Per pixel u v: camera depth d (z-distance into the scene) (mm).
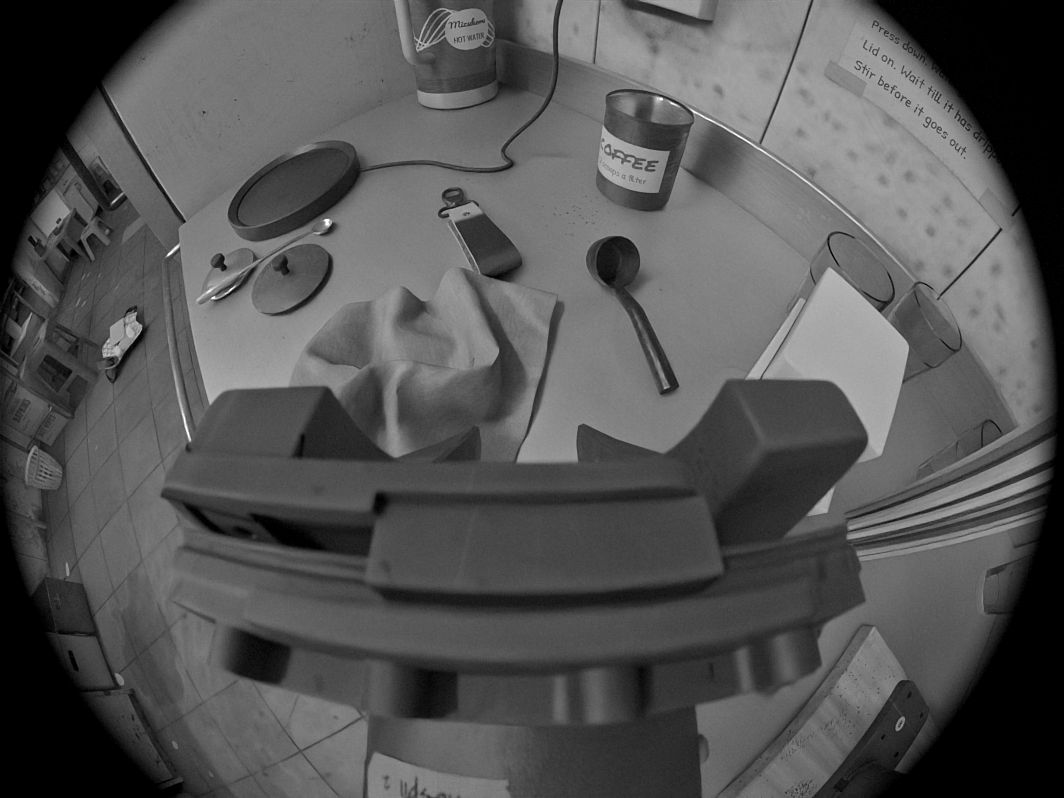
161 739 630
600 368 283
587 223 348
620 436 262
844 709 154
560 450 258
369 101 511
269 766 692
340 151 403
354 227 353
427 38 355
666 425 265
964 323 211
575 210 356
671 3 227
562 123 440
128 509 1020
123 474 1079
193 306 321
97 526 969
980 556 195
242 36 273
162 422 1183
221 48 265
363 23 378
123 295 1536
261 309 303
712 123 326
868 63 150
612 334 295
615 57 358
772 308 311
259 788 638
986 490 103
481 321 254
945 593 189
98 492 1034
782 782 136
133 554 947
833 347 149
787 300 316
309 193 362
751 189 347
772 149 302
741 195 364
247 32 273
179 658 809
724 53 258
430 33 347
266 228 340
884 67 140
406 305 280
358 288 317
